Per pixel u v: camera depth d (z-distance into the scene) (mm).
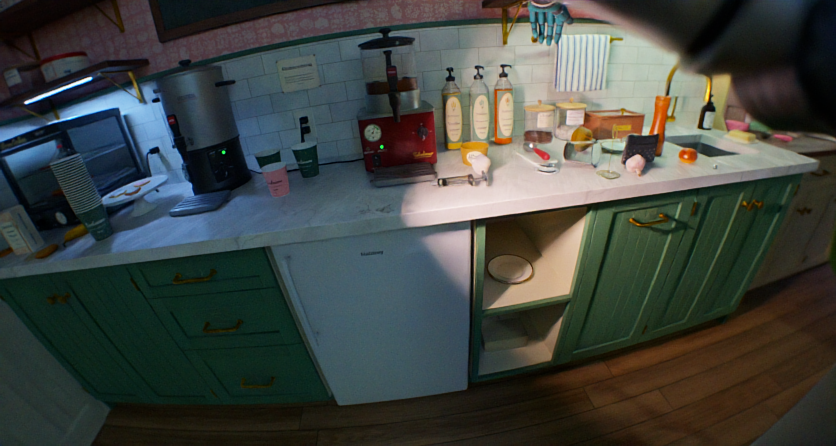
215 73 880
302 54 1049
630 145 826
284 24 1004
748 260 1015
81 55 844
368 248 809
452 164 996
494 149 1104
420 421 1112
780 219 915
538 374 1227
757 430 790
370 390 1116
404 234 798
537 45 1095
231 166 980
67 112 1013
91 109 1026
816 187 1013
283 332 919
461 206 723
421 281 876
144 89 1027
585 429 980
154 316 857
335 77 1100
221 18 944
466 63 1114
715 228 902
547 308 1177
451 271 868
